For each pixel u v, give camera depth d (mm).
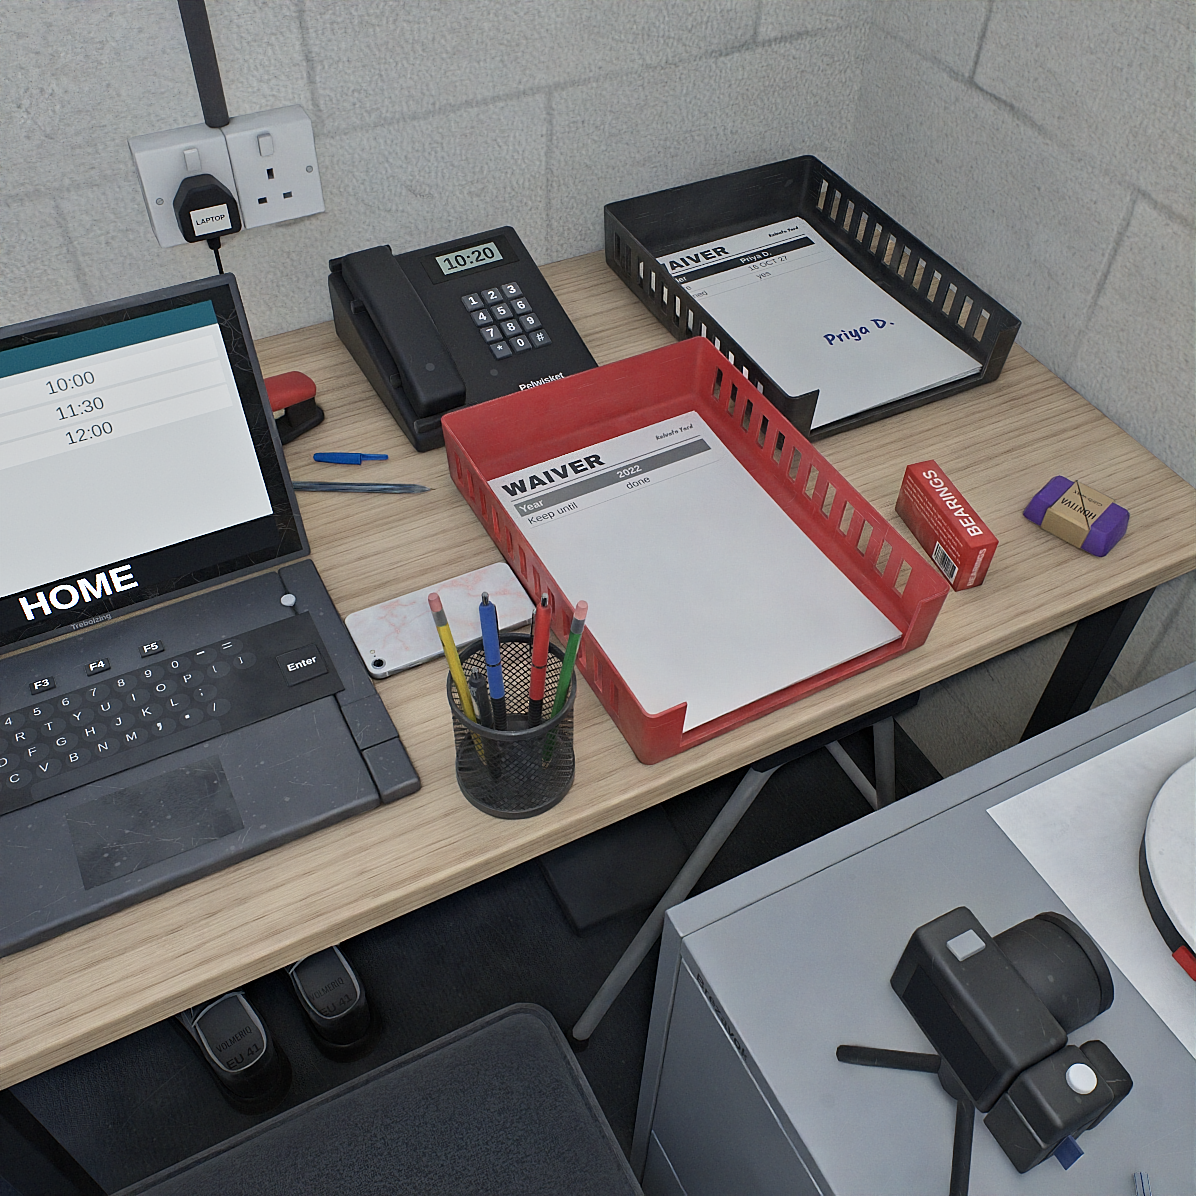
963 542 914
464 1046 967
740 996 738
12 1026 694
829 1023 728
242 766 798
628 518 981
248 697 834
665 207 1234
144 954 726
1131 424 1101
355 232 1123
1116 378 1099
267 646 866
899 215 1296
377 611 905
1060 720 1200
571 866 1328
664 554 955
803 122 1283
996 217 1168
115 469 818
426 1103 929
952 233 1231
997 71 1105
